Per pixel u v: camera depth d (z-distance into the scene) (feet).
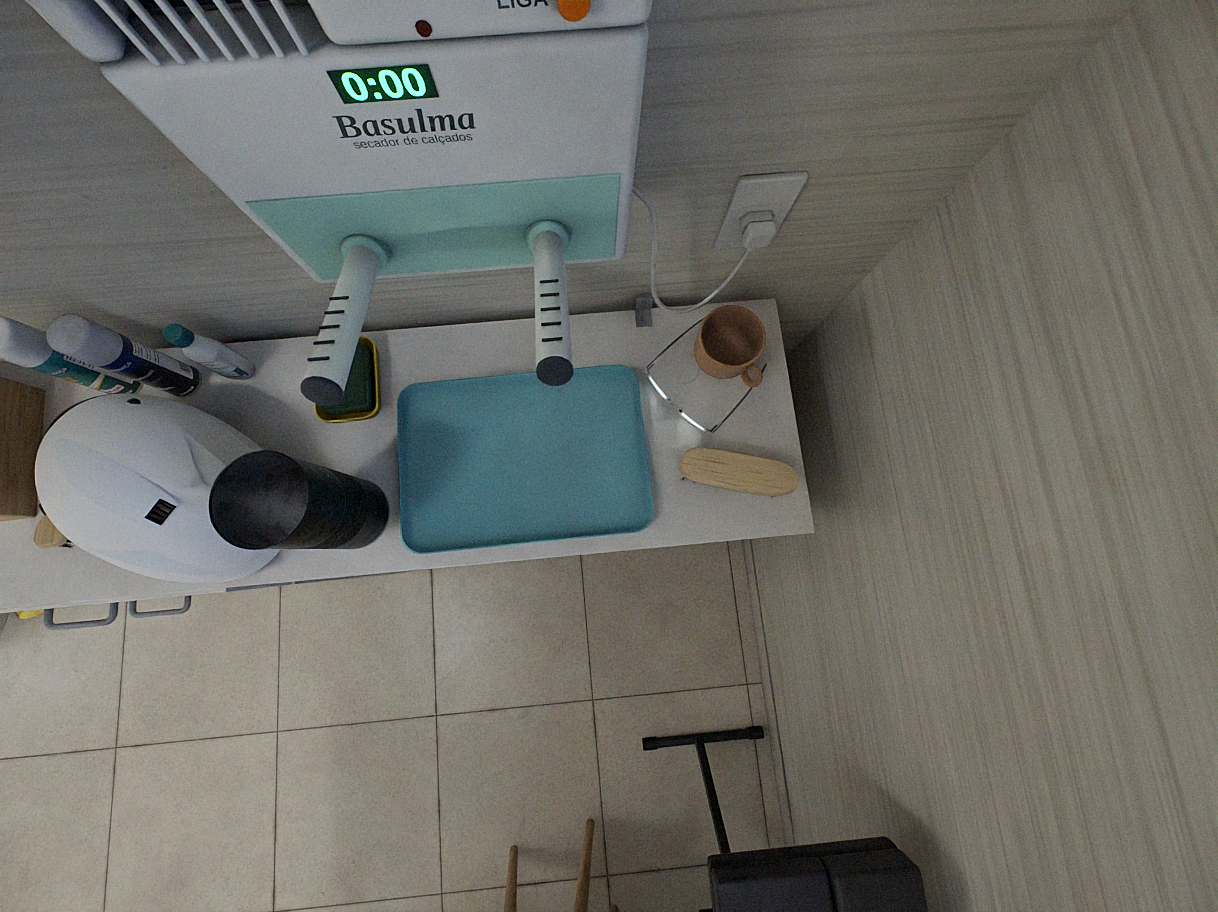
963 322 1.866
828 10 1.180
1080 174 1.398
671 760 4.489
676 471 2.299
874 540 2.588
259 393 2.351
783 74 1.334
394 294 2.226
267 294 2.134
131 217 1.625
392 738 4.504
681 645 4.666
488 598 4.729
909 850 2.522
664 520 2.258
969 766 2.043
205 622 4.671
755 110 1.439
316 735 4.504
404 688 4.581
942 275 1.951
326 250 1.352
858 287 2.529
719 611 4.724
